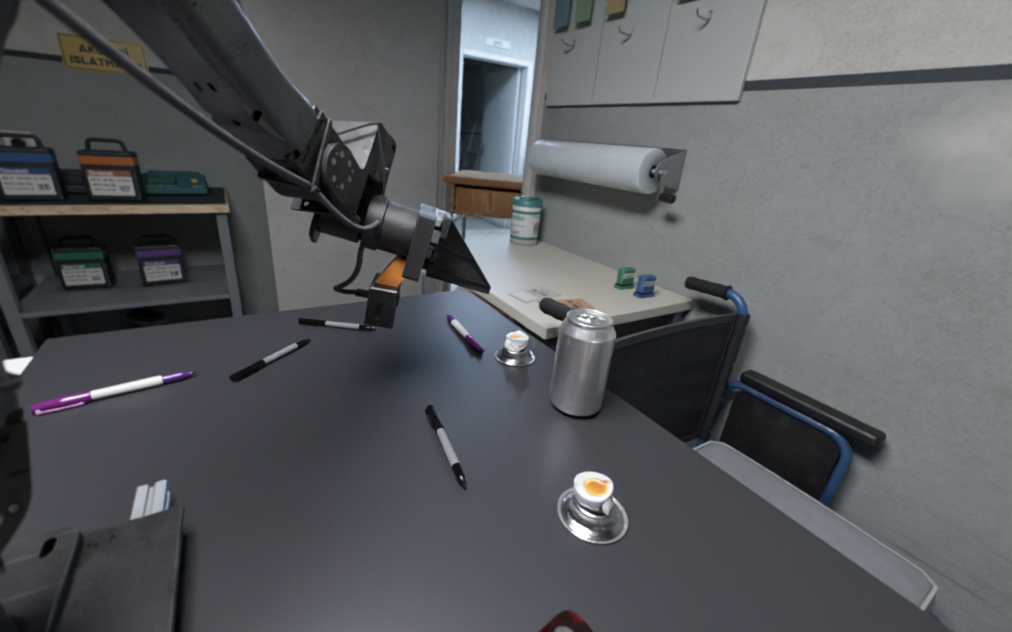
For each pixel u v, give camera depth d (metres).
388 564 0.324
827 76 0.827
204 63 0.267
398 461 0.425
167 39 0.256
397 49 2.072
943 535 0.772
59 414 0.451
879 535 0.854
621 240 1.324
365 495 0.383
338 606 0.293
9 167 1.364
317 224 0.448
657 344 0.846
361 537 0.343
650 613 0.305
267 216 2.068
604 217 1.372
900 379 0.794
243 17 0.277
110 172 1.484
